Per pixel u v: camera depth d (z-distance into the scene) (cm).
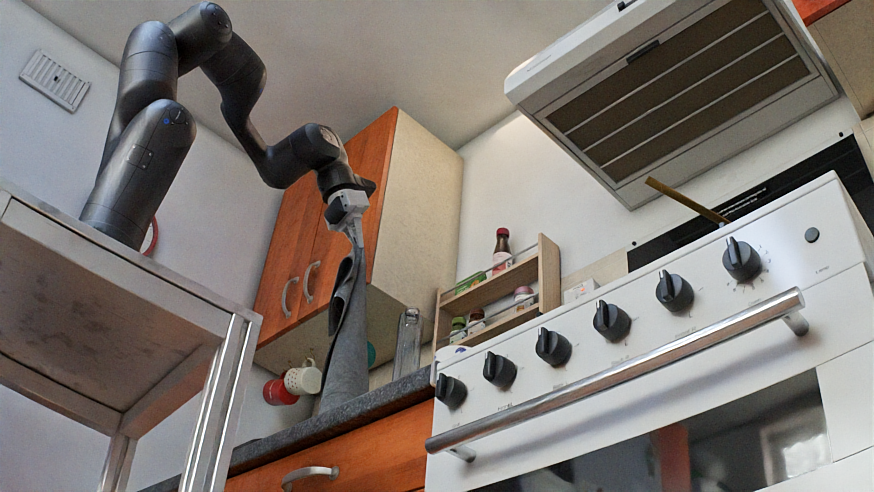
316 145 164.5
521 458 84.9
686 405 72.0
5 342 104.4
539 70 154.5
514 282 197.2
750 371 68.2
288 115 256.7
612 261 178.3
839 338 62.2
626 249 170.1
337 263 212.7
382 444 110.6
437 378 98.5
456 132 257.4
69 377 110.4
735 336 65.8
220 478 79.4
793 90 149.4
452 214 237.6
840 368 60.7
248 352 90.0
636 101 157.0
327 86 245.8
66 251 79.5
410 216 221.4
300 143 164.7
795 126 155.4
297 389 215.0
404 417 110.1
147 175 111.5
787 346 66.4
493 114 249.9
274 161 166.9
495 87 241.1
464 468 90.9
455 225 236.2
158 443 198.9
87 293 91.1
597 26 146.5
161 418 108.8
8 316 98.1
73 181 213.0
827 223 69.9
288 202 266.4
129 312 93.6
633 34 143.7
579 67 151.5
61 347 103.1
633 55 146.9
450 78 239.8
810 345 64.4
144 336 97.8
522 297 187.3
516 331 98.0
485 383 97.2
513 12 218.5
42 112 213.1
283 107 254.0
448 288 219.8
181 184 244.4
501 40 226.7
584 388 75.5
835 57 129.5
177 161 115.3
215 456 81.1
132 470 189.2
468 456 89.8
